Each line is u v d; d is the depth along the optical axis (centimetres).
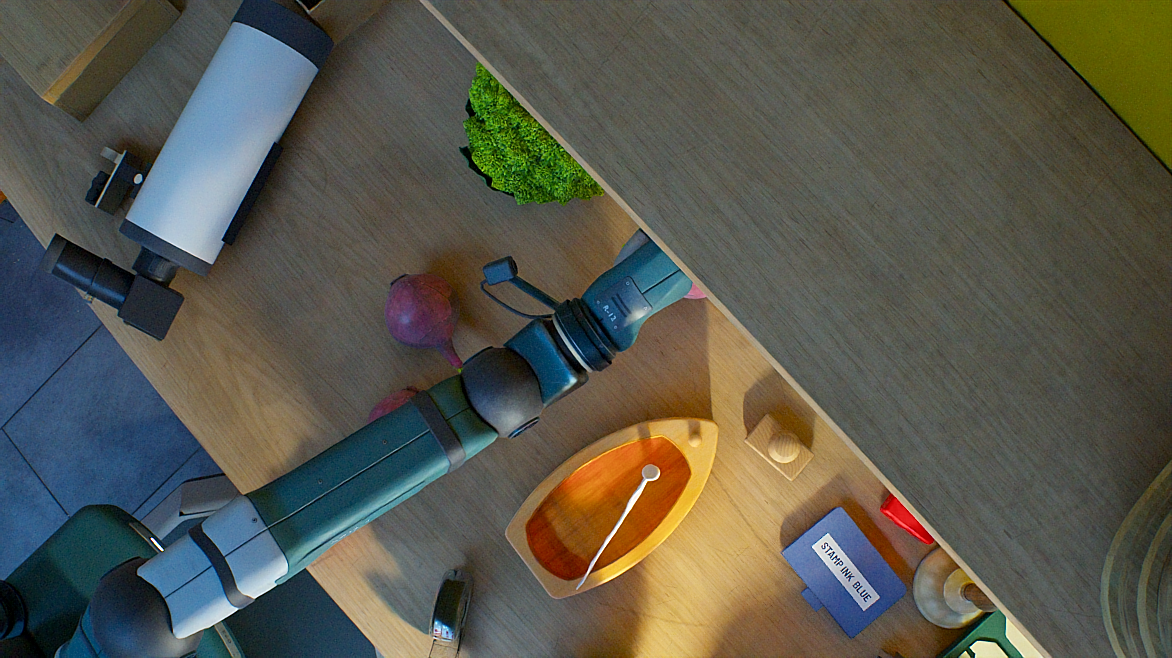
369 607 117.8
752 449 117.7
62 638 136.0
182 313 121.9
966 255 59.5
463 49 123.4
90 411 213.2
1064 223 59.4
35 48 115.7
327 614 181.9
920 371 59.0
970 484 58.3
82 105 122.3
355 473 97.5
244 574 93.7
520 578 117.4
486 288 120.6
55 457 212.6
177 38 125.2
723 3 61.5
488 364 101.8
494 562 117.7
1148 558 46.5
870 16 61.0
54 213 123.8
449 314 115.1
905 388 58.9
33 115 125.2
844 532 114.9
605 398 118.9
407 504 118.7
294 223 122.3
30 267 216.8
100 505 140.2
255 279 121.9
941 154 60.1
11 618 135.3
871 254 59.7
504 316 120.2
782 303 59.7
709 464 113.0
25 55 115.7
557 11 61.8
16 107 125.4
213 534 94.2
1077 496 57.9
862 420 58.9
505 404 101.0
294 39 114.9
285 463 119.7
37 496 212.0
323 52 118.2
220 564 93.8
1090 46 57.5
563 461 118.4
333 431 119.8
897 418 58.8
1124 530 50.8
